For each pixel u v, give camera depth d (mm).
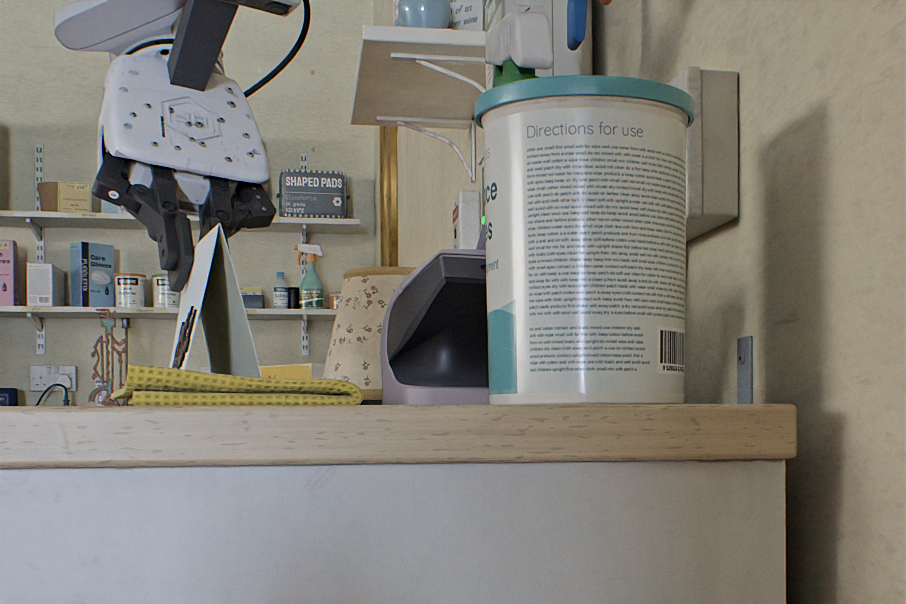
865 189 580
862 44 581
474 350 747
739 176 748
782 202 681
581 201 604
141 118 829
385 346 764
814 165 638
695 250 833
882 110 562
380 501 569
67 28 849
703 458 593
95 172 4411
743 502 605
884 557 565
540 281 609
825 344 627
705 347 815
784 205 678
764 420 598
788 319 674
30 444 530
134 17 856
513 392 620
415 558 572
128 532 546
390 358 757
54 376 4360
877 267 569
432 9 1529
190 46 844
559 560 586
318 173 4388
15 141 4354
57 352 4391
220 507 554
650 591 595
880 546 569
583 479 588
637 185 610
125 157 818
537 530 584
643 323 613
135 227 4392
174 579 550
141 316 4359
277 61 4536
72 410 534
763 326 711
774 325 695
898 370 550
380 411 560
